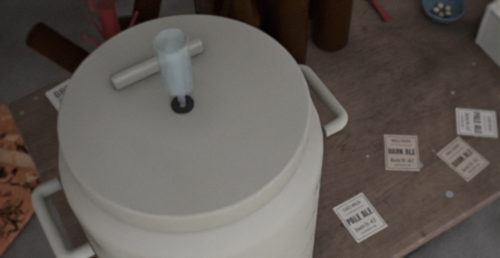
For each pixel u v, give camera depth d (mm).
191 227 680
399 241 1116
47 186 798
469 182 1175
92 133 720
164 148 707
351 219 1140
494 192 1162
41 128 1259
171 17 812
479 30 1326
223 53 778
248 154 701
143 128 722
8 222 1983
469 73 1311
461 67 1319
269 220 719
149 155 703
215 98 742
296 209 740
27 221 2002
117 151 707
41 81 2301
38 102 1294
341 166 1199
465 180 1177
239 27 800
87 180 688
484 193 1162
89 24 2444
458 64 1324
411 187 1172
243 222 706
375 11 1407
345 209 1151
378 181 1181
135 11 1704
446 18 1382
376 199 1161
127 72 742
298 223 773
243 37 791
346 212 1148
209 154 702
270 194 696
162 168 694
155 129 721
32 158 1223
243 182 683
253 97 742
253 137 713
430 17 1370
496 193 1162
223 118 727
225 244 707
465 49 1345
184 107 733
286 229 749
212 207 668
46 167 1211
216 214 668
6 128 2187
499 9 1261
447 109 1263
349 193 1169
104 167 696
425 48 1348
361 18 1396
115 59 777
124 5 2493
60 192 1181
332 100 859
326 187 1176
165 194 677
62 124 727
